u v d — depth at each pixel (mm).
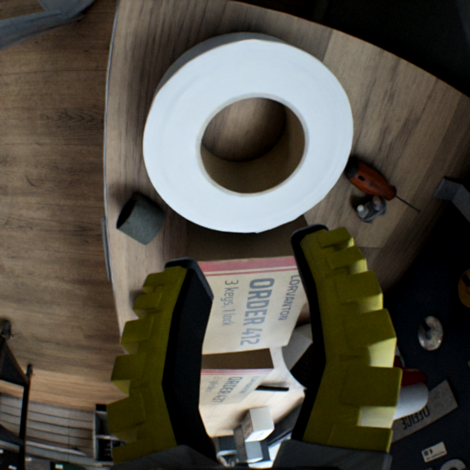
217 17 195
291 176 239
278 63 178
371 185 294
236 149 274
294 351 483
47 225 1022
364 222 342
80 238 1094
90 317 1426
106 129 237
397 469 362
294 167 238
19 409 2127
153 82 220
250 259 267
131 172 268
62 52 656
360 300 74
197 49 186
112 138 243
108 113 228
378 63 236
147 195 288
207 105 190
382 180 299
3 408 2037
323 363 65
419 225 391
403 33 403
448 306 358
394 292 475
